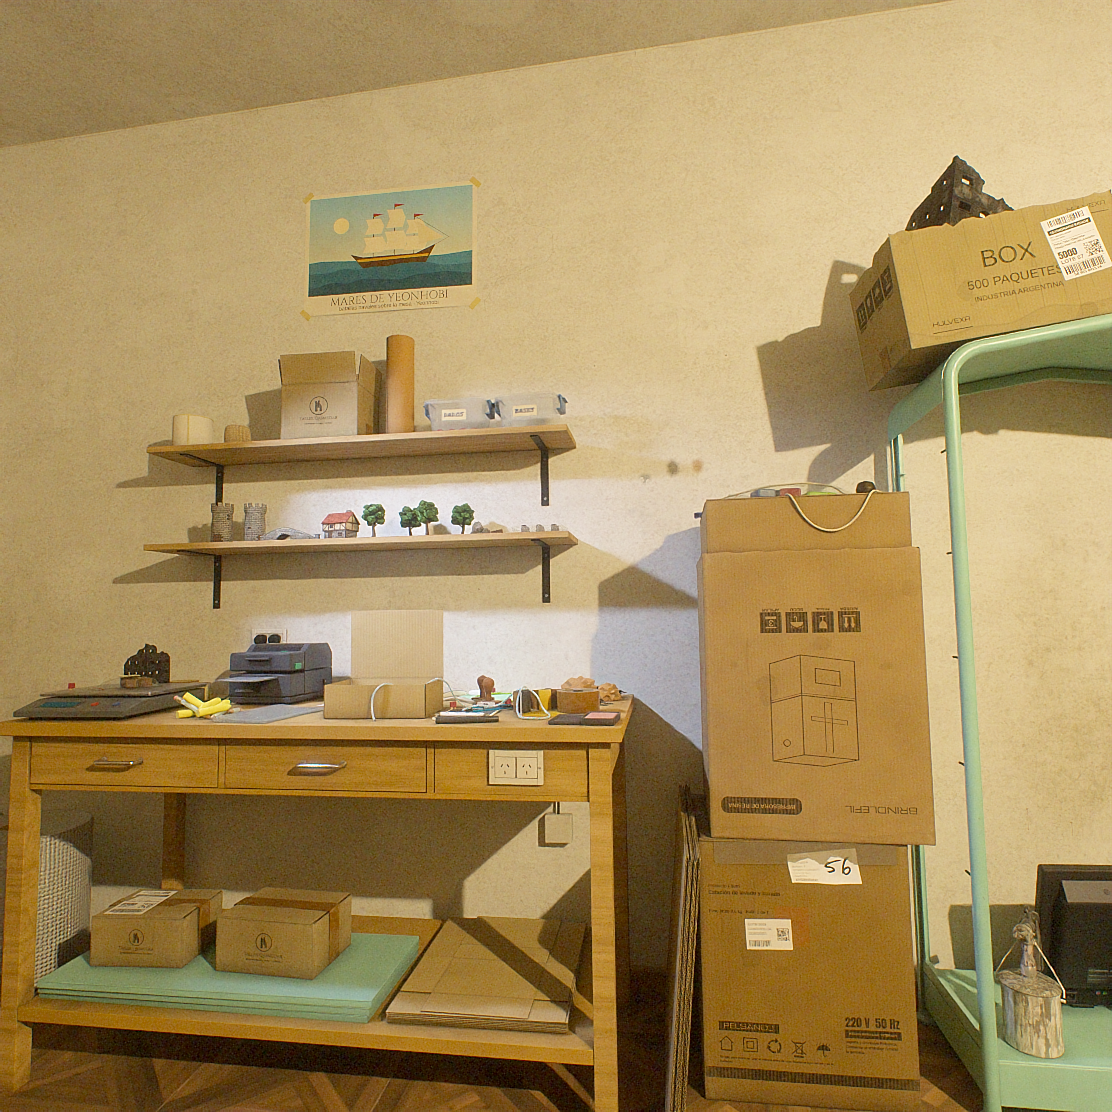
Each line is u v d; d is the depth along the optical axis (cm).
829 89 217.1
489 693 185.6
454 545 214.7
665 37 223.1
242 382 239.1
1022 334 159.7
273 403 236.8
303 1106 159.0
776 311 214.4
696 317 217.9
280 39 218.0
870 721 159.8
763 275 215.8
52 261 253.8
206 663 233.4
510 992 164.2
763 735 163.1
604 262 223.6
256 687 195.9
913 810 156.8
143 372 245.0
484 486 223.9
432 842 217.8
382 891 219.0
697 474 214.2
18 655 243.9
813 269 213.7
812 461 209.6
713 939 161.4
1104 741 192.6
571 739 149.4
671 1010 154.4
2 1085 165.6
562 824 208.9
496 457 224.0
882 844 158.0
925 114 212.3
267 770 162.4
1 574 247.3
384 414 230.7
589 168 226.6
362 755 159.3
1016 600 198.5
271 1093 163.6
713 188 220.2
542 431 199.8
